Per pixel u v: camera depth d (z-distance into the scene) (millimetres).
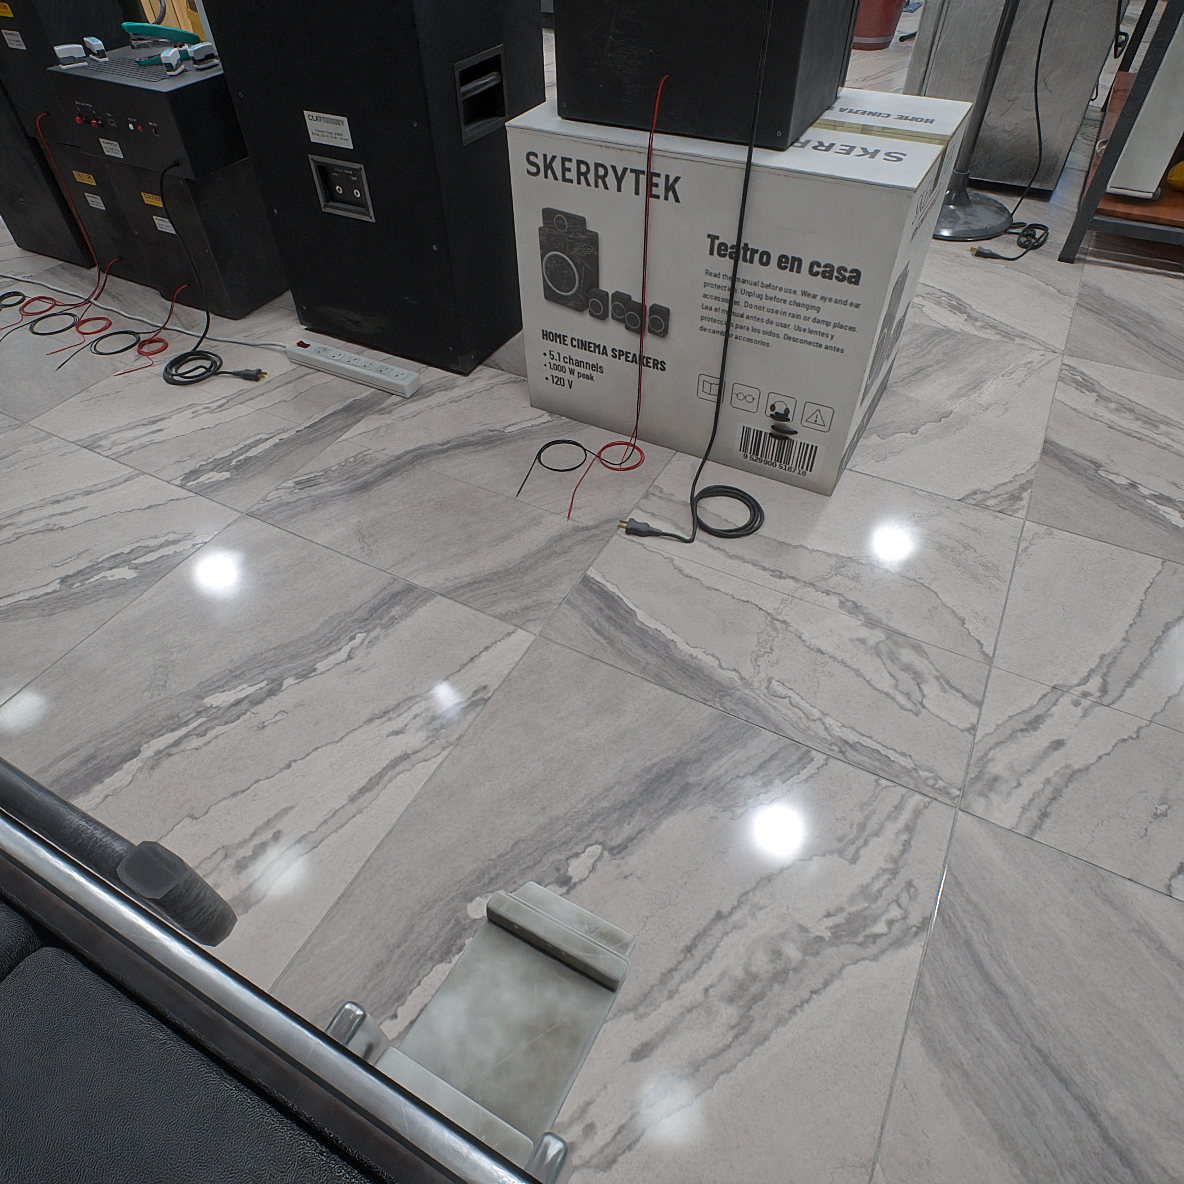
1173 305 1803
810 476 1346
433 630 1162
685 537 1292
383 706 1069
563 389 1490
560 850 922
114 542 1309
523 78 1468
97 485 1415
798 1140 724
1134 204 1898
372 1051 158
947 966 826
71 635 1168
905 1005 801
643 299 1277
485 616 1179
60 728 1054
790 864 906
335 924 868
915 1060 767
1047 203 2227
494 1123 148
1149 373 1610
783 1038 782
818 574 1228
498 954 181
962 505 1335
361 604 1201
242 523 1336
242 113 1467
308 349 1668
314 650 1140
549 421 1528
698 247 1174
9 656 1142
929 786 971
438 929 862
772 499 1355
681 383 1349
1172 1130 724
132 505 1375
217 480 1419
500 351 1716
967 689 1071
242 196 1731
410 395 1594
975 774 981
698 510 1338
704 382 1325
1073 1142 719
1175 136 1771
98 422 1554
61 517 1356
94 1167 128
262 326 1813
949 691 1069
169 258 1796
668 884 892
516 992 174
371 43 1248
